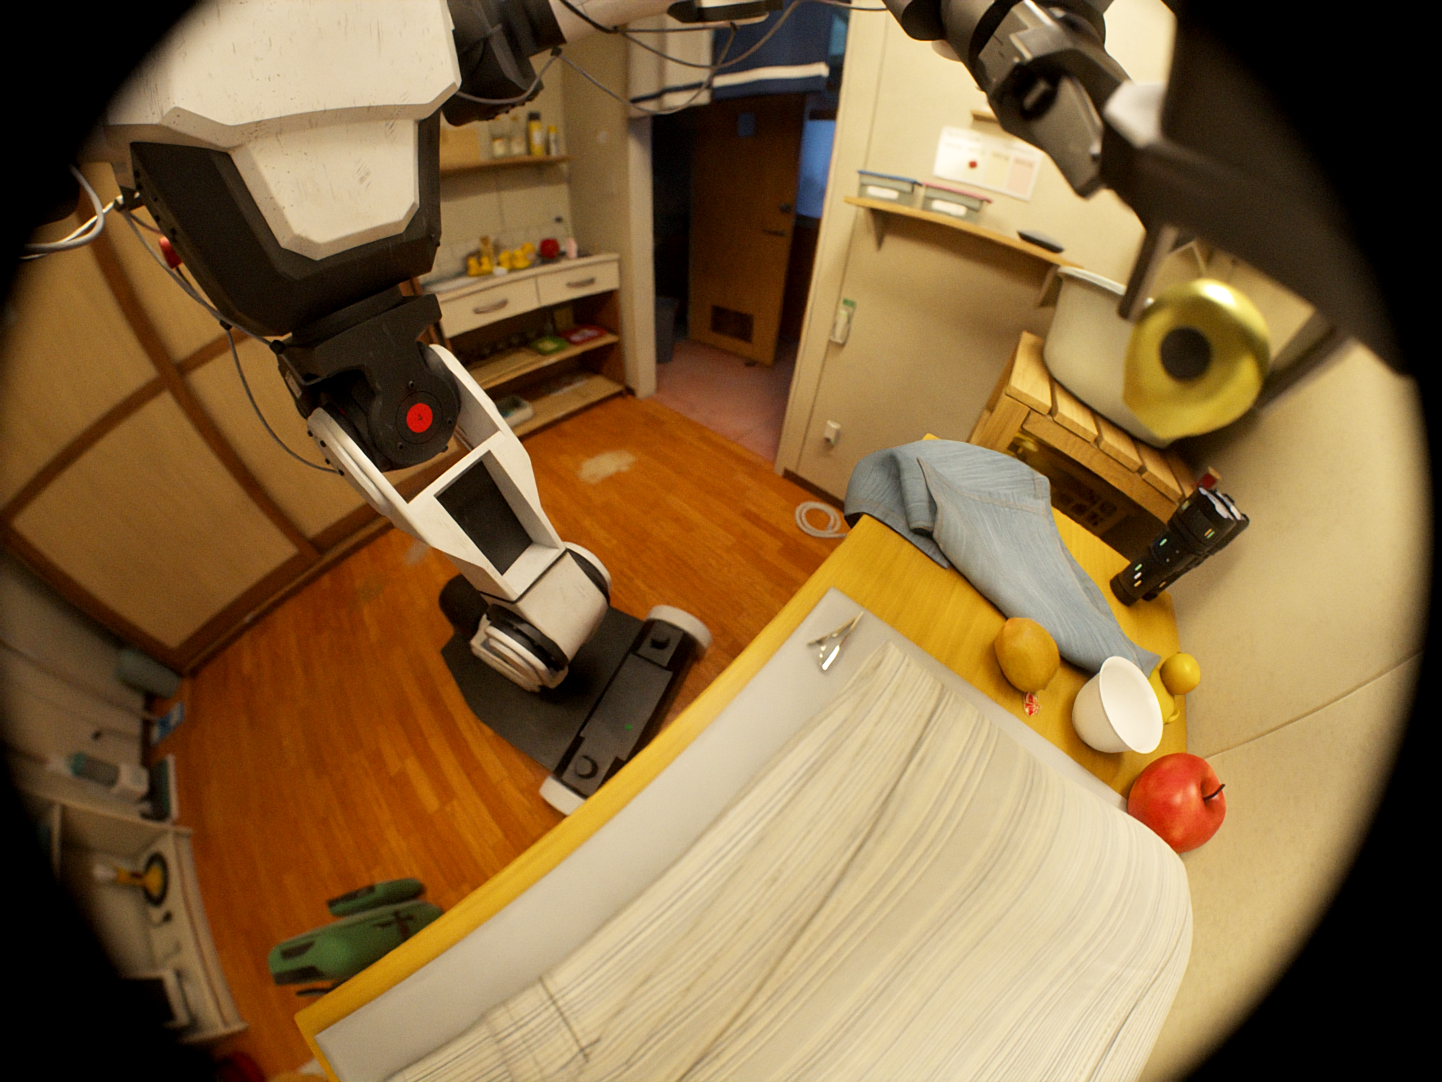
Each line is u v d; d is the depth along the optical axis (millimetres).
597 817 164
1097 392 325
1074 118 56
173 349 434
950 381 938
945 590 270
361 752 781
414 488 1404
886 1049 64
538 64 895
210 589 770
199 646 761
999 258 645
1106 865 79
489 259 1298
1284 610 102
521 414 1761
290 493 965
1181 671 150
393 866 595
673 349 2711
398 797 723
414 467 1362
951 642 238
